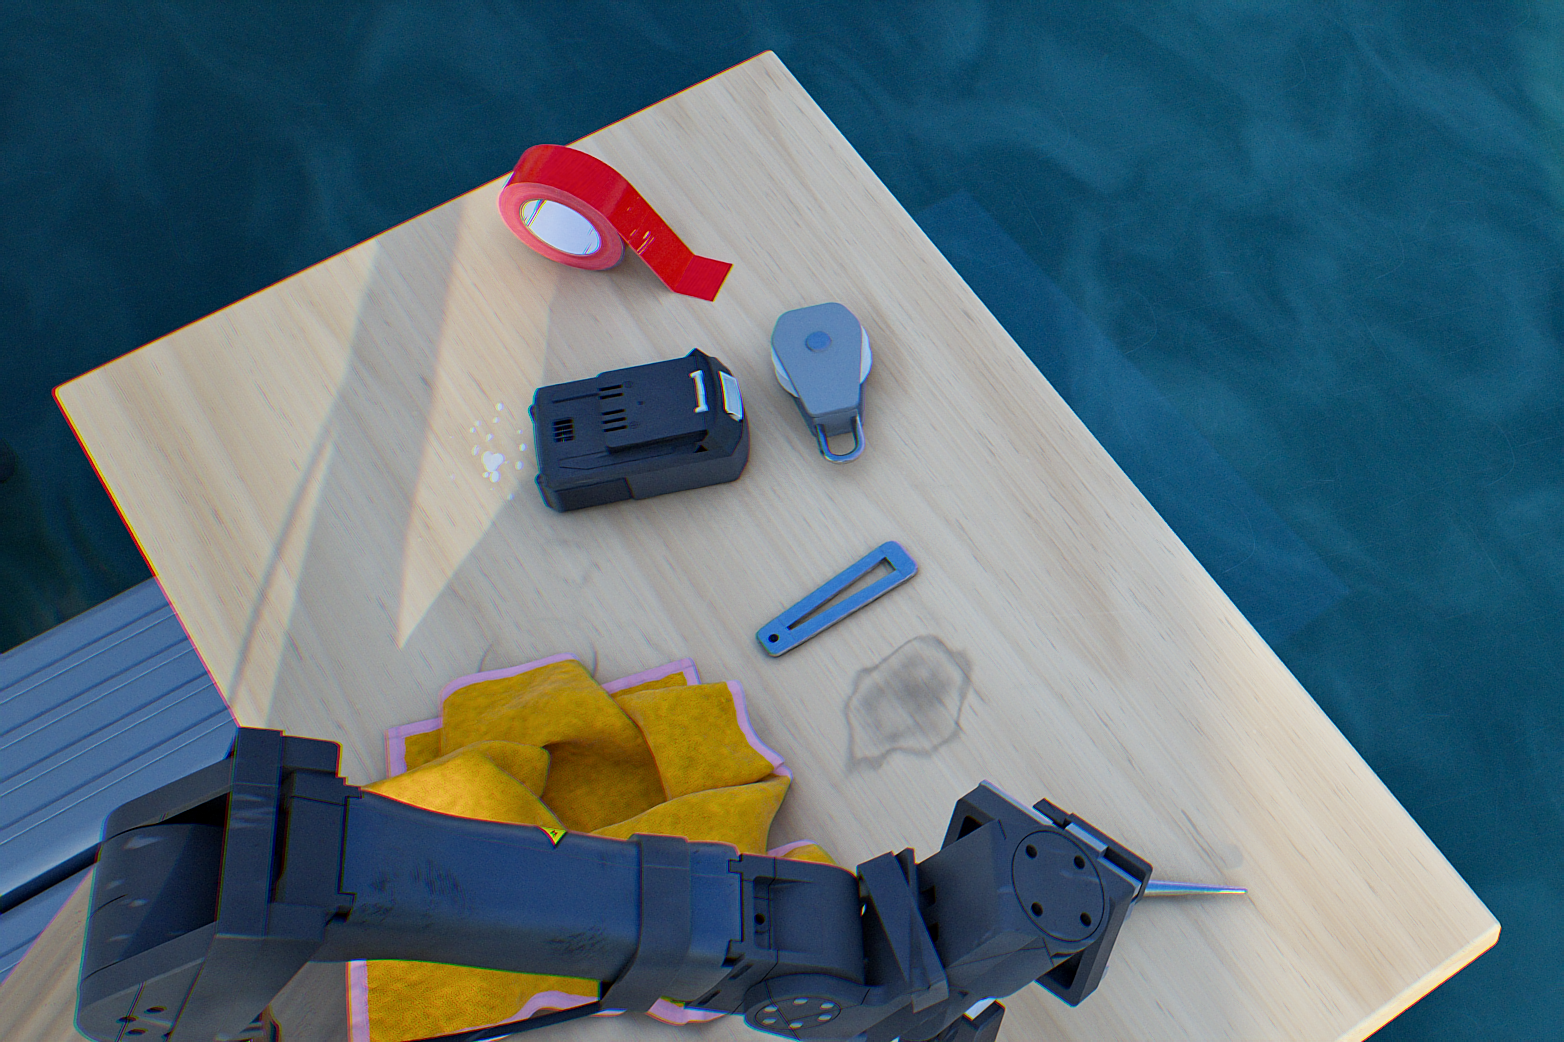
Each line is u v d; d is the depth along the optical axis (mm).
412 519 1398
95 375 1445
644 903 991
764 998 1022
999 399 1468
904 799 1310
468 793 1258
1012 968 1059
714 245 1526
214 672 1335
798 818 1301
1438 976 1273
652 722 1283
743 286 1508
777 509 1414
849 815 1303
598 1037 1225
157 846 935
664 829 1243
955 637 1370
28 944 1999
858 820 1302
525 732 1290
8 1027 1294
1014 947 1046
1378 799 1324
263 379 1449
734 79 1608
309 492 1405
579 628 1362
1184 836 1306
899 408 1460
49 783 2085
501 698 1313
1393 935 1279
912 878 1066
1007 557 1403
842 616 1369
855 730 1333
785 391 1463
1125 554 1408
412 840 941
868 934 1074
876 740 1330
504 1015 1226
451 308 1487
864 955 1071
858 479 1429
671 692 1297
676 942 992
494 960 968
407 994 1230
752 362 1474
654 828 1242
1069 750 1332
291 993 1312
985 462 1440
